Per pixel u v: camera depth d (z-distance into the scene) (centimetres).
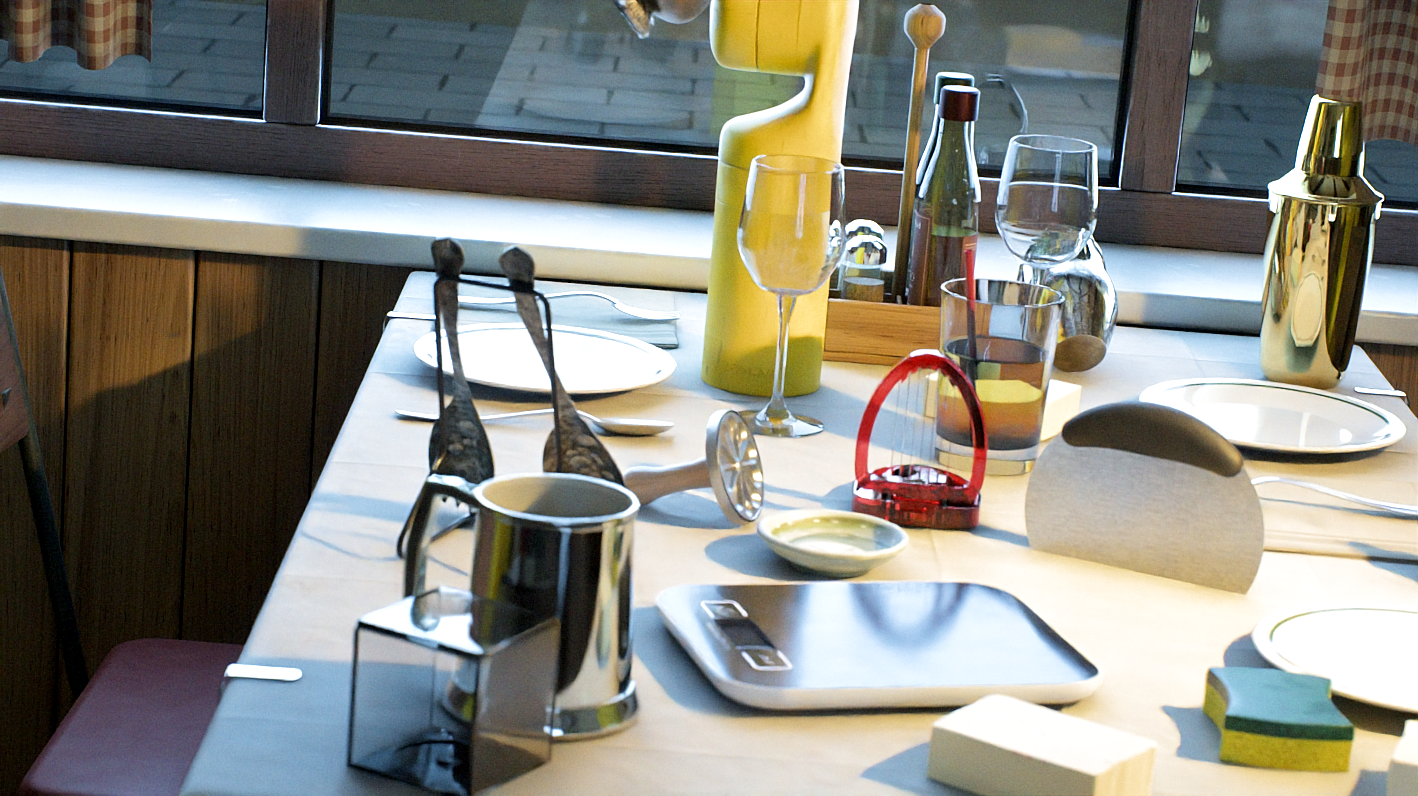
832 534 211.8
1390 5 276.2
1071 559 214.3
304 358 288.6
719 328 249.3
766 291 246.9
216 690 262.2
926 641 190.0
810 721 180.9
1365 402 254.5
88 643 295.3
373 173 301.1
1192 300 282.6
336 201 293.0
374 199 295.2
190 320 288.0
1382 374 287.6
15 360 267.0
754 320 247.6
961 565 211.1
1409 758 174.0
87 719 254.0
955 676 184.5
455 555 204.9
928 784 173.0
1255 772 178.8
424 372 248.2
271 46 298.3
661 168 300.6
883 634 190.6
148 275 286.9
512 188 301.3
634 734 176.8
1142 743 172.9
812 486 226.2
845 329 260.7
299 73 298.9
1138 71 297.9
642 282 282.9
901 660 186.4
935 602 197.2
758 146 244.5
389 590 197.2
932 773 173.6
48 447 290.8
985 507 224.5
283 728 173.7
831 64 242.5
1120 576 211.6
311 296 287.2
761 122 245.5
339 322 287.8
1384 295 288.8
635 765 172.4
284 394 289.4
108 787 241.0
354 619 191.5
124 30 277.5
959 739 172.3
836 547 209.9
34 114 300.2
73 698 296.6
